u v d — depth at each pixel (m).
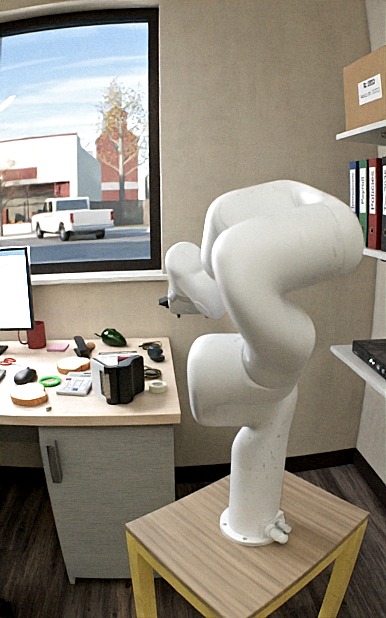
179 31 1.559
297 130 1.691
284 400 0.634
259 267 0.410
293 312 0.458
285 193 0.522
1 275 1.550
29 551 1.497
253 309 0.413
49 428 1.174
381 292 1.819
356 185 1.398
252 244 0.413
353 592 1.241
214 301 0.763
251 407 0.636
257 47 1.595
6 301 1.574
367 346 1.466
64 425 1.148
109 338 1.709
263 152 1.704
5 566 1.391
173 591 1.337
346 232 0.420
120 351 1.668
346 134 1.375
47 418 1.139
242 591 0.578
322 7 1.559
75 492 1.229
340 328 1.904
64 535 1.267
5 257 1.536
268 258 0.412
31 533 1.608
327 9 1.562
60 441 1.185
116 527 1.270
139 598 0.780
